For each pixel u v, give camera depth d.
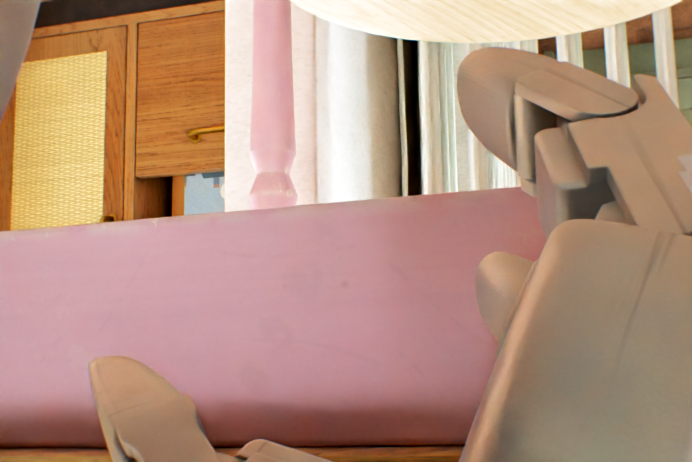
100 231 0.420
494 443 0.138
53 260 0.425
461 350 0.363
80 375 0.412
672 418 0.132
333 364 0.377
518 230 0.362
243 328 0.392
